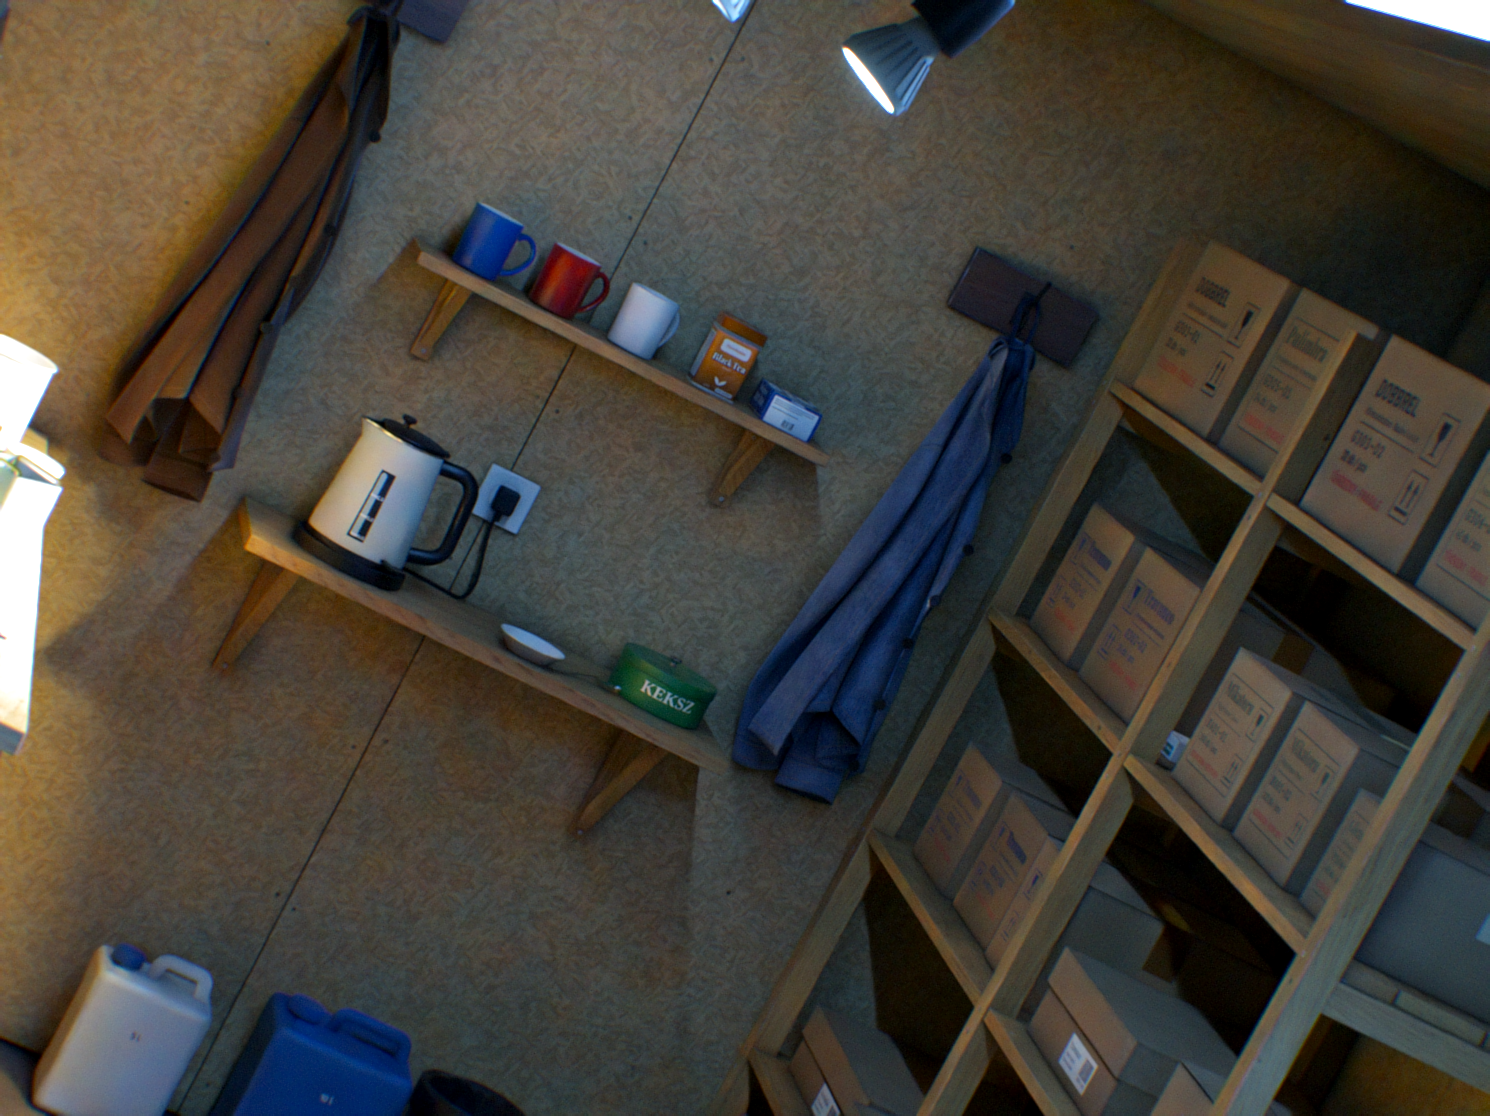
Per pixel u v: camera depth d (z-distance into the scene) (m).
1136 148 6.238
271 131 6.027
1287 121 6.266
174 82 5.988
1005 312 6.243
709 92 6.116
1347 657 5.816
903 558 6.157
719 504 6.238
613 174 6.121
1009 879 5.849
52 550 6.115
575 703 5.986
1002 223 6.232
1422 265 6.352
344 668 6.226
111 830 6.225
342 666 6.225
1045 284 6.243
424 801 6.293
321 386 6.123
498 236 5.992
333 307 6.099
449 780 6.292
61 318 6.040
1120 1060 5.075
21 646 4.748
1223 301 5.979
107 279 6.037
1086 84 6.204
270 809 6.257
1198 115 6.242
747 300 6.196
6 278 6.014
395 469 5.934
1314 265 6.324
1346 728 5.022
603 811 6.263
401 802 6.287
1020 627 6.169
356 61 5.872
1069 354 6.274
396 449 5.934
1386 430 5.159
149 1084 6.088
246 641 6.113
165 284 6.052
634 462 6.225
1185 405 5.928
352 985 6.341
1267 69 6.220
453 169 6.081
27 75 5.953
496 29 6.045
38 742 6.177
